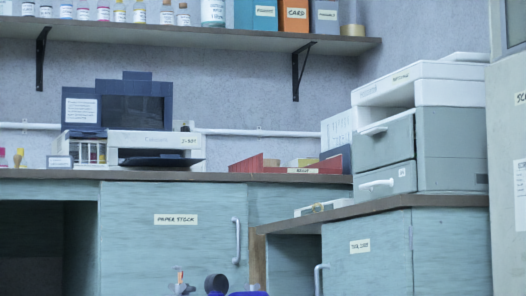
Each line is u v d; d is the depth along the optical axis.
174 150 3.892
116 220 3.497
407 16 4.129
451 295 2.668
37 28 3.994
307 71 4.464
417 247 2.656
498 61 2.651
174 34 4.117
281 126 4.404
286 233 3.572
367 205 2.819
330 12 4.265
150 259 3.514
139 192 3.529
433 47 3.937
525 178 2.497
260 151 4.366
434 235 2.673
